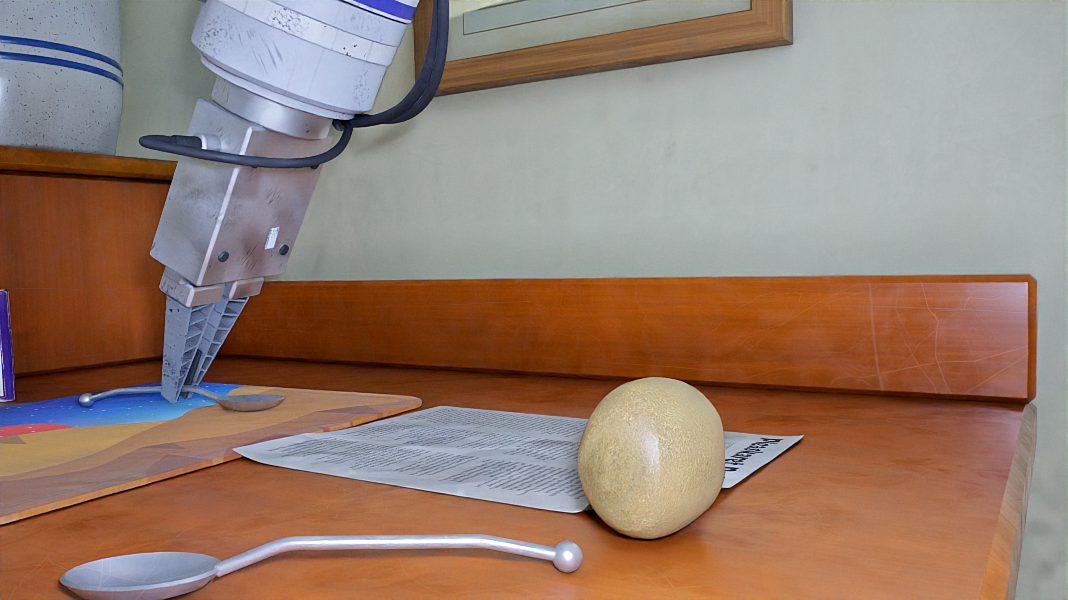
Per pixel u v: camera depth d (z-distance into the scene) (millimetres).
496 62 660
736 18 561
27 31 706
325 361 735
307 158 408
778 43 559
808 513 281
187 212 433
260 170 434
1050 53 487
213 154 386
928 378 485
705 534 263
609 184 639
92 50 758
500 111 686
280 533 274
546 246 670
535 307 619
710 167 598
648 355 575
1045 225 494
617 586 224
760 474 333
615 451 245
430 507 300
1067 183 487
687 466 243
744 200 586
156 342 789
